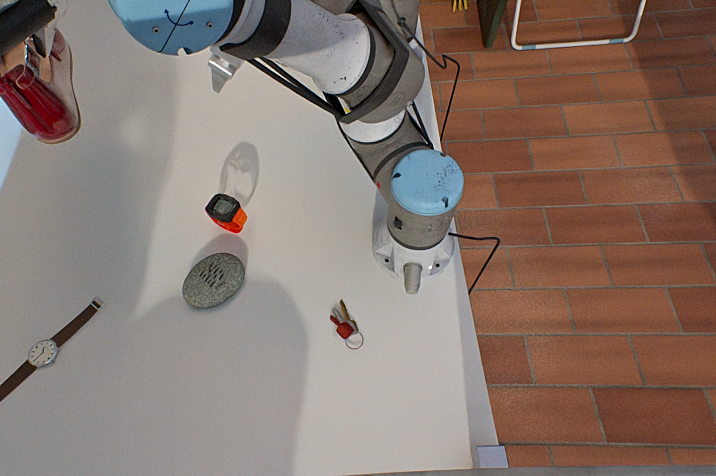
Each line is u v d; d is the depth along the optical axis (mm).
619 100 1832
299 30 350
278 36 340
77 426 691
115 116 937
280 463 662
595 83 1871
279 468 659
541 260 1554
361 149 675
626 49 1940
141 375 718
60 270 796
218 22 288
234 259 775
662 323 1459
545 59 1934
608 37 1972
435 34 2013
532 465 1298
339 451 666
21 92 510
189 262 797
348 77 401
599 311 1477
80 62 999
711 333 1445
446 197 604
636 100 1829
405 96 442
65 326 750
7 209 849
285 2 334
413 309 752
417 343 728
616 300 1492
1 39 411
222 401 699
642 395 1372
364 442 670
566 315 1473
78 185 869
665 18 2003
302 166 878
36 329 754
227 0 281
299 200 846
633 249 1565
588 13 2033
